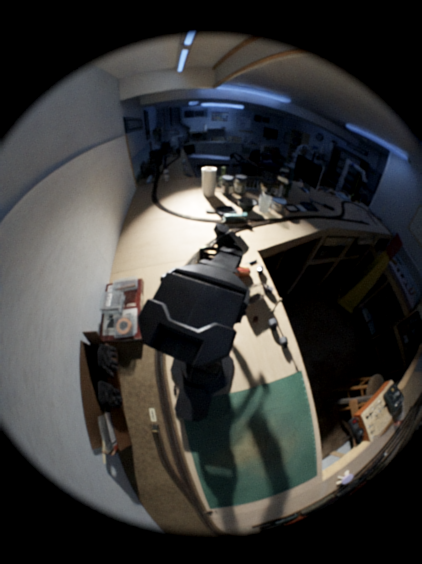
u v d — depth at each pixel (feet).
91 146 1.506
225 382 1.603
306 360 4.755
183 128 11.823
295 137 10.956
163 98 3.588
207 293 0.560
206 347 0.460
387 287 5.080
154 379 1.623
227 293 0.558
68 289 1.302
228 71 1.118
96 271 1.984
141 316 0.508
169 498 0.593
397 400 0.842
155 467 0.939
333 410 3.488
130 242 2.872
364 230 3.615
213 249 1.731
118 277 2.418
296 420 1.288
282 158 14.604
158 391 1.534
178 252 2.702
